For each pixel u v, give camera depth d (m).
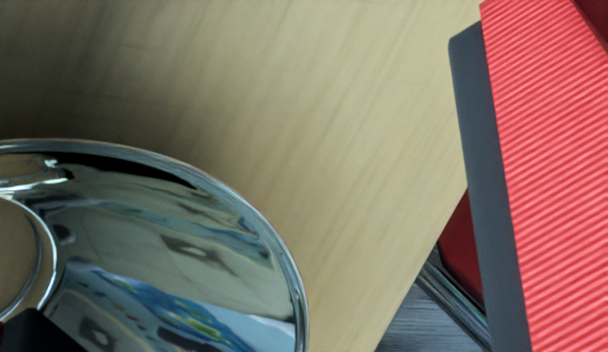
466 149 0.056
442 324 1.637
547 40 0.057
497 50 0.058
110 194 0.290
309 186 0.342
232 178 0.330
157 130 0.313
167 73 0.305
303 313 0.300
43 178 0.286
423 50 0.331
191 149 0.320
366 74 0.329
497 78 0.057
